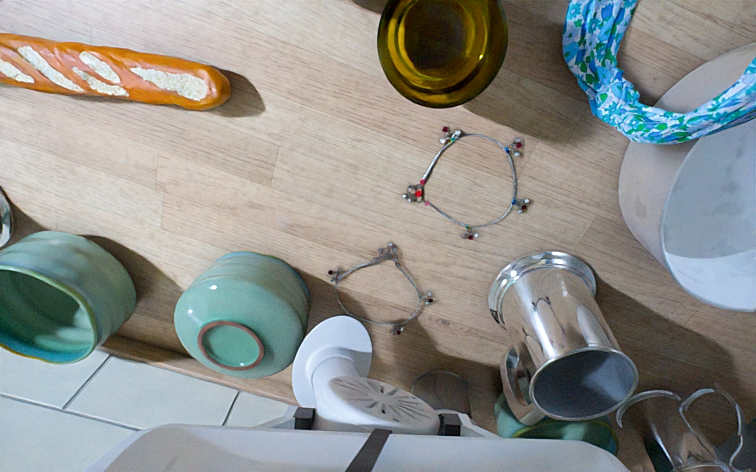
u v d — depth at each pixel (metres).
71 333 0.417
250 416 0.445
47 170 0.367
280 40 0.308
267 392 0.472
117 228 0.394
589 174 0.350
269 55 0.313
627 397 0.312
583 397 0.341
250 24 0.303
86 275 0.358
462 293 0.416
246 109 0.334
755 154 0.330
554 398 0.343
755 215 0.356
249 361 0.374
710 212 0.356
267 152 0.352
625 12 0.286
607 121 0.289
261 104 0.332
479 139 0.339
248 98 0.330
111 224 0.392
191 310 0.353
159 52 0.315
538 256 0.384
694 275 0.350
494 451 0.160
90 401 0.397
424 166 0.353
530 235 0.381
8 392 0.378
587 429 0.470
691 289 0.314
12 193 0.380
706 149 0.329
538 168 0.350
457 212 0.373
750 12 0.288
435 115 0.331
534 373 0.309
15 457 0.339
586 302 0.340
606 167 0.347
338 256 0.400
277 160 0.355
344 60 0.313
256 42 0.309
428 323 0.437
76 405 0.390
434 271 0.405
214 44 0.311
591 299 0.351
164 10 0.301
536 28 0.298
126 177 0.368
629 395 0.311
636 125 0.263
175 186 0.370
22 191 0.379
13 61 0.298
